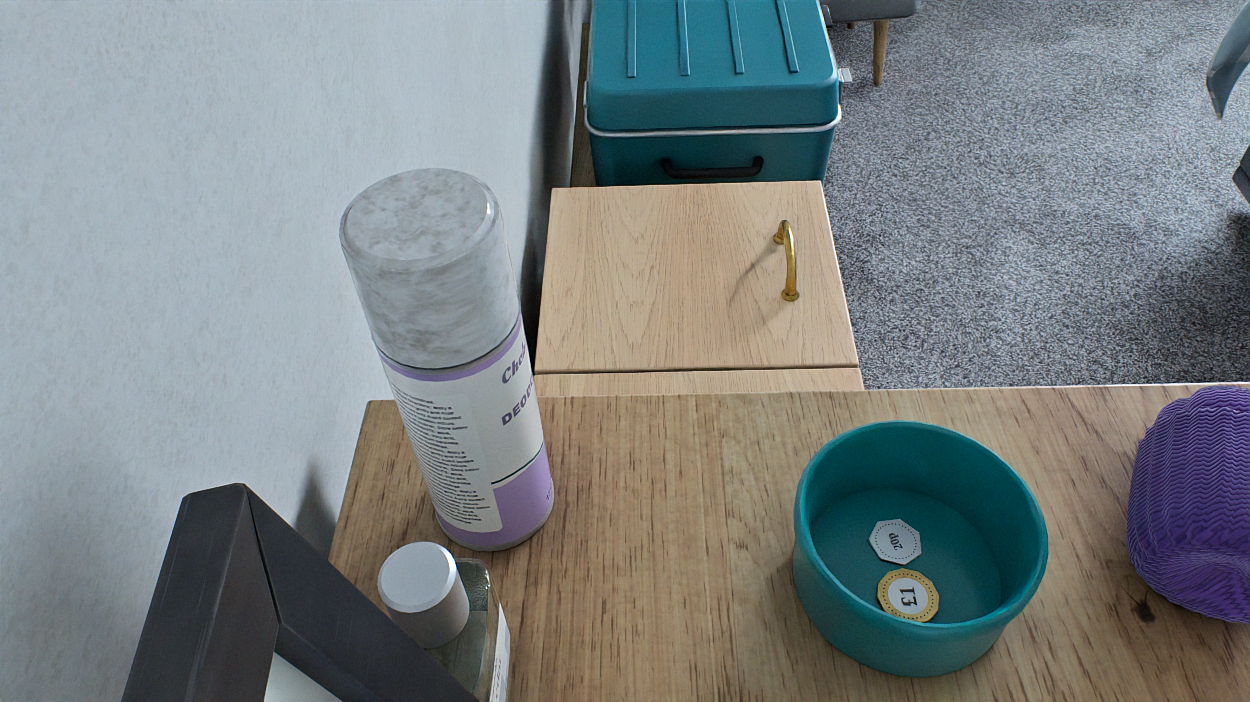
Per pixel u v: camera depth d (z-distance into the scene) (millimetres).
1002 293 1873
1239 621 353
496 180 971
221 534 168
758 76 1258
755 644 366
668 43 1323
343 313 493
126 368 292
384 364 322
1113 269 1904
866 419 437
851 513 397
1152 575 356
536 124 1305
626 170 1337
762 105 1256
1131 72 2374
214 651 156
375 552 400
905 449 384
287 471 415
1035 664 356
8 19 242
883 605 365
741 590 381
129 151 297
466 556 397
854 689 353
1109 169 2119
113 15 289
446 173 305
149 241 307
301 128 441
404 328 296
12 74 243
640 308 1058
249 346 380
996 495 368
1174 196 2048
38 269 252
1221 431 355
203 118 345
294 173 431
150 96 310
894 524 390
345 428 492
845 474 389
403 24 624
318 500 452
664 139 1295
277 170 412
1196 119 2230
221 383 355
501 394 331
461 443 340
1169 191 2059
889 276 1918
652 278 1090
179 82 329
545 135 1408
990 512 376
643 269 1101
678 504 410
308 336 444
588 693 356
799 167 1332
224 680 156
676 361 1003
